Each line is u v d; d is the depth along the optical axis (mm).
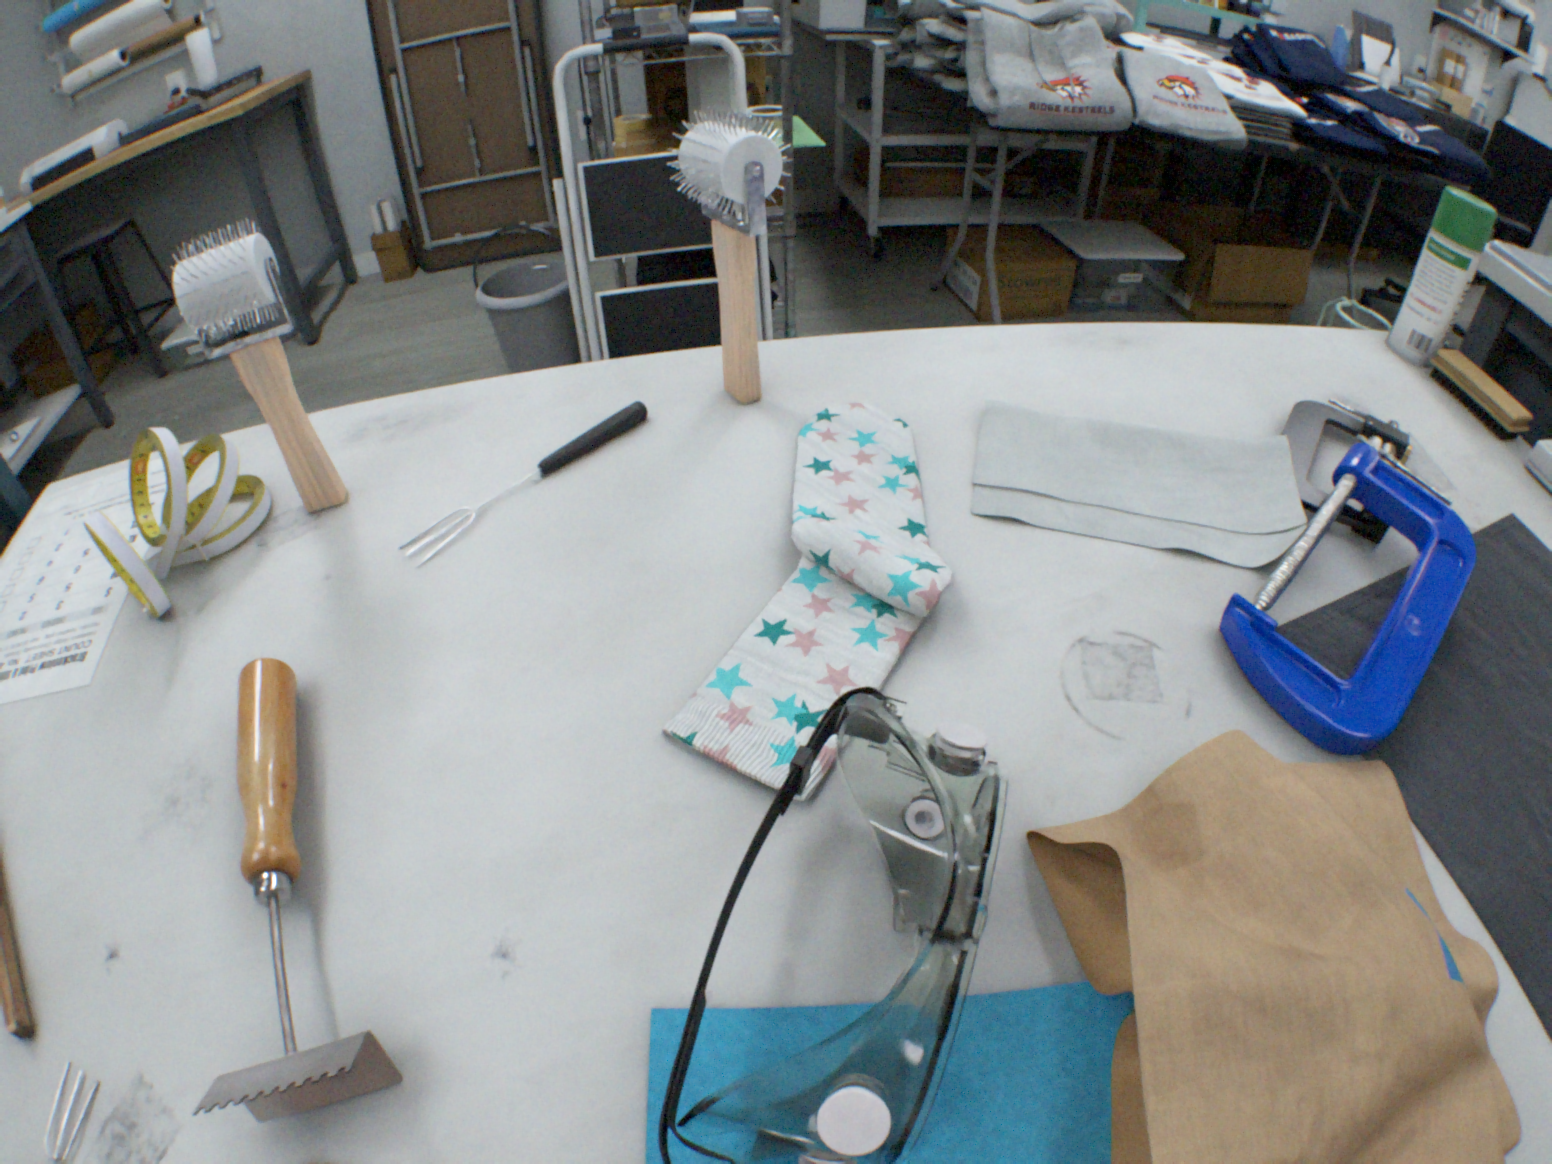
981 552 459
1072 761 360
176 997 269
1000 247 2190
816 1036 274
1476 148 2234
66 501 534
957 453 526
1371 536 466
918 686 393
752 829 340
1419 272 614
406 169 2399
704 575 448
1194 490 498
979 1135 245
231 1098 207
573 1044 274
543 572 452
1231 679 390
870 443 521
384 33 2039
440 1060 266
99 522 372
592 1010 284
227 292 358
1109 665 399
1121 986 272
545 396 587
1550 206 2558
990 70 1361
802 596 425
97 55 1637
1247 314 2323
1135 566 450
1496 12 2068
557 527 480
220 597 444
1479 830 313
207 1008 268
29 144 1785
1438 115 2131
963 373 600
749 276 497
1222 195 3065
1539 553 461
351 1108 248
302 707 384
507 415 571
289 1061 232
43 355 2101
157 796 341
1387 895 240
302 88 2077
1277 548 445
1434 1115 198
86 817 328
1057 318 2282
